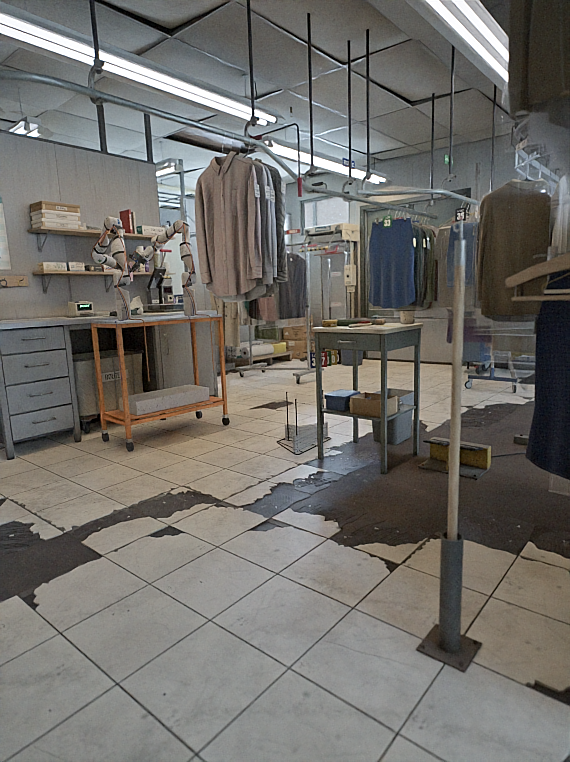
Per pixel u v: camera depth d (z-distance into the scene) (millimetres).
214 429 3817
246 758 1090
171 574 1829
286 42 3477
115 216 4440
